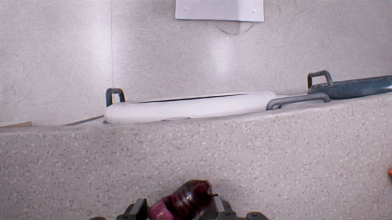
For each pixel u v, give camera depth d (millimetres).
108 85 1095
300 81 1204
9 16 1071
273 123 235
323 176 234
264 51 1202
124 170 213
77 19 1114
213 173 222
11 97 1025
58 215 198
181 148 222
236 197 221
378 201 237
